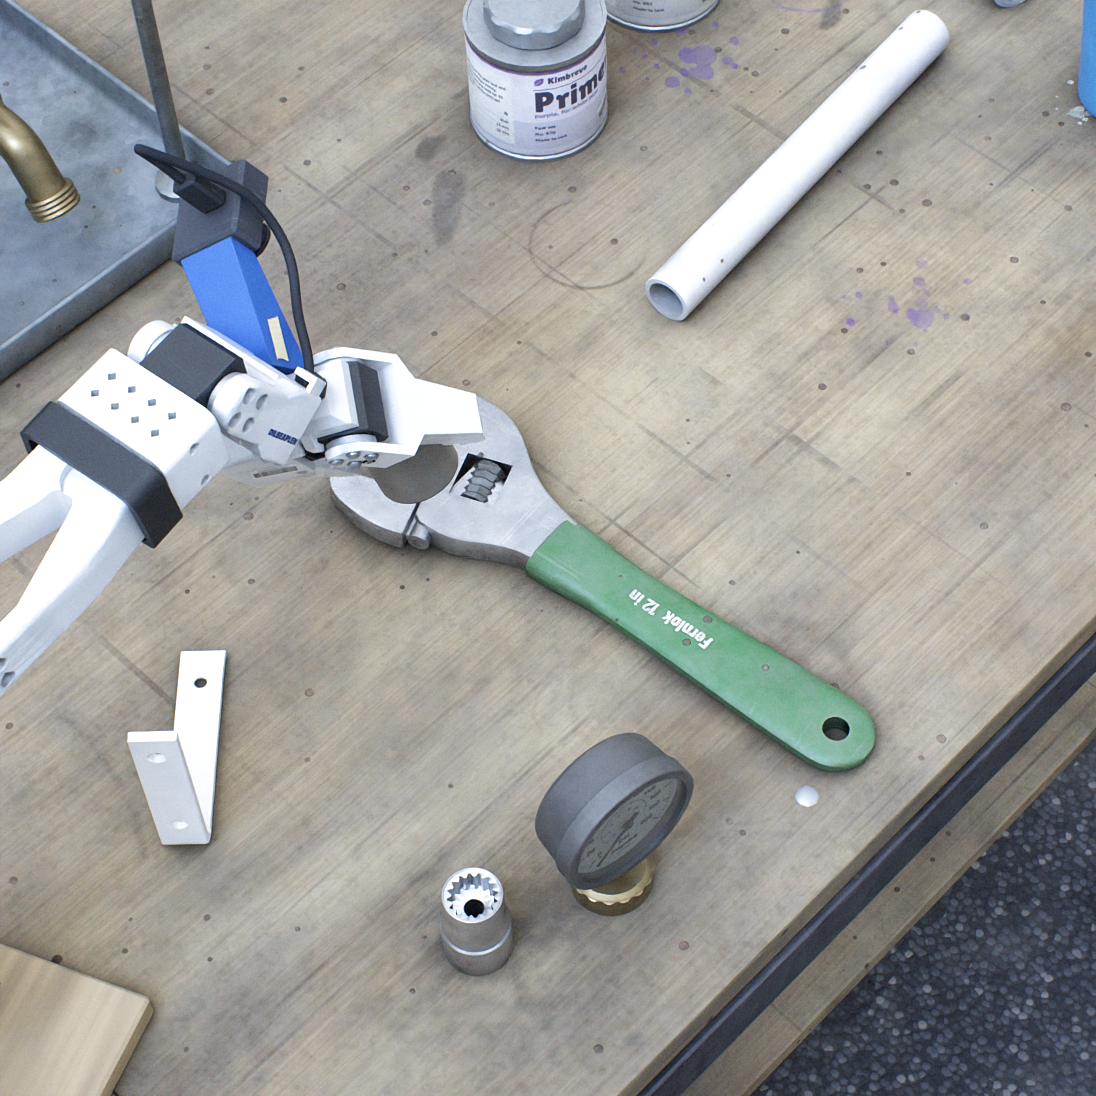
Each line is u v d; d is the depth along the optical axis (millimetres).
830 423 1190
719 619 1114
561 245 1261
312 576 1147
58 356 1227
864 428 1188
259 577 1147
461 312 1237
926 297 1234
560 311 1235
